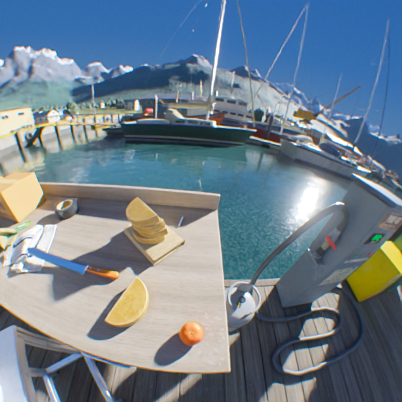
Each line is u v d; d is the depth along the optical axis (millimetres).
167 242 460
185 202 656
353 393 361
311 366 634
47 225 416
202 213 652
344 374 511
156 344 242
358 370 495
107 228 496
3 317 431
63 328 203
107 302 292
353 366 538
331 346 731
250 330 911
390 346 539
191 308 325
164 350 235
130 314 265
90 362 477
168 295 344
